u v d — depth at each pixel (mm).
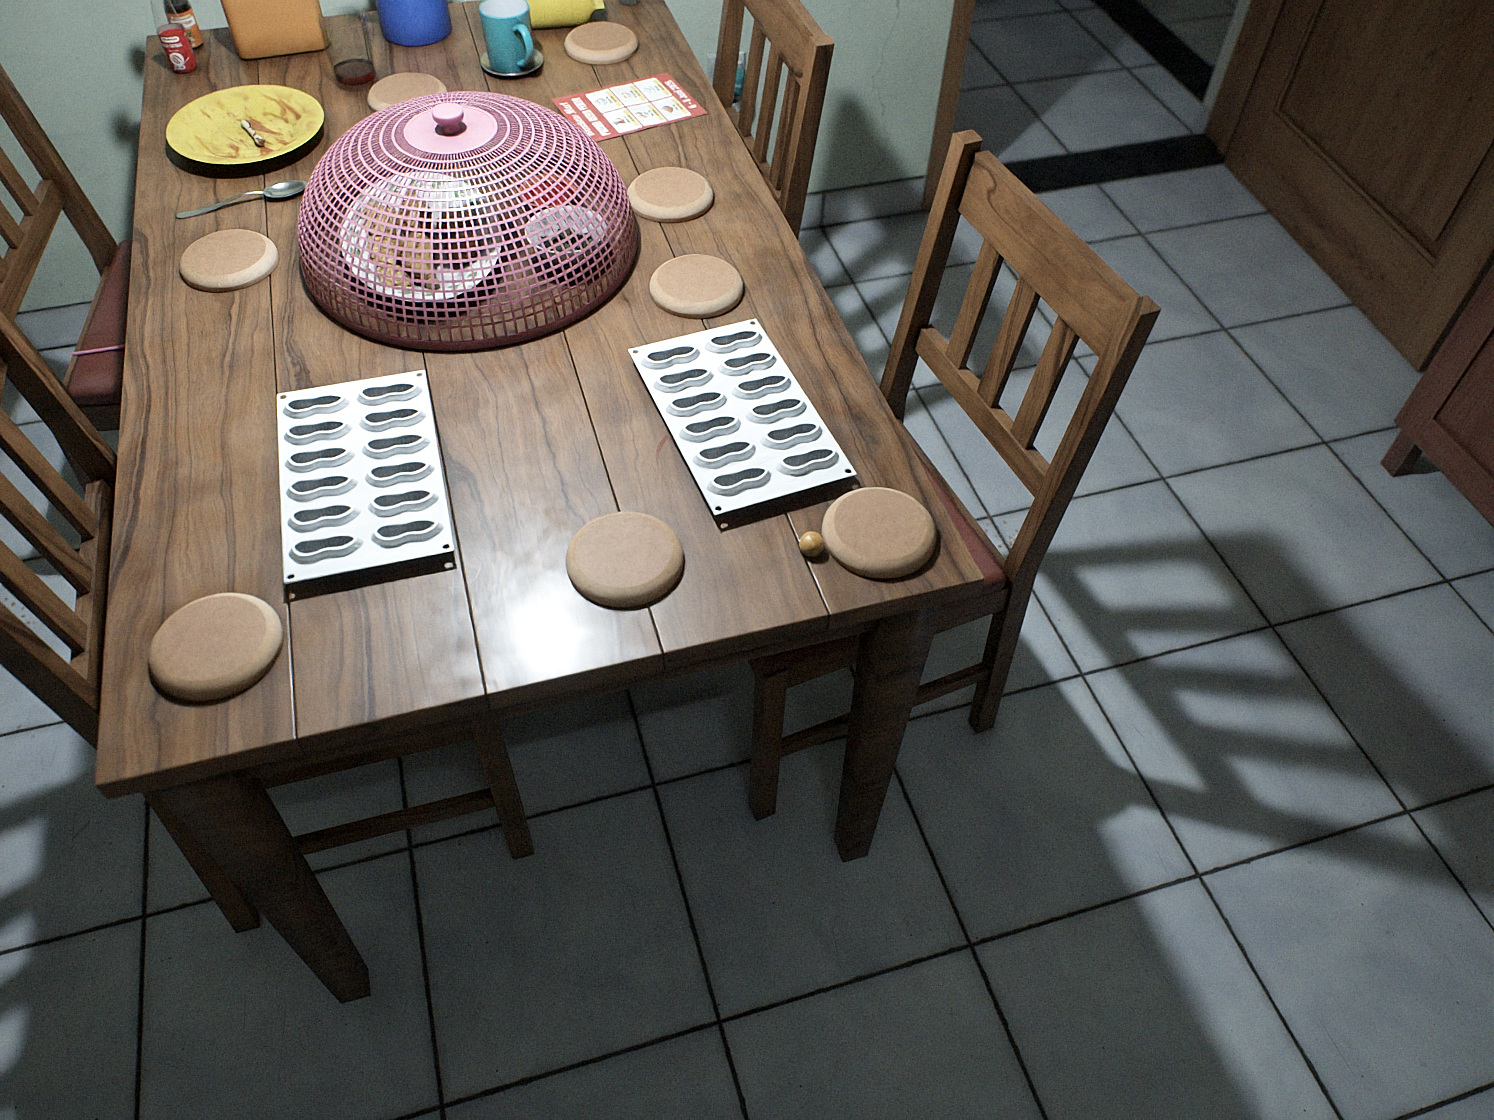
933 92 2723
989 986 1692
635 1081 1593
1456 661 2093
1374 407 2535
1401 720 2008
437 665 1135
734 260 1578
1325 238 2816
